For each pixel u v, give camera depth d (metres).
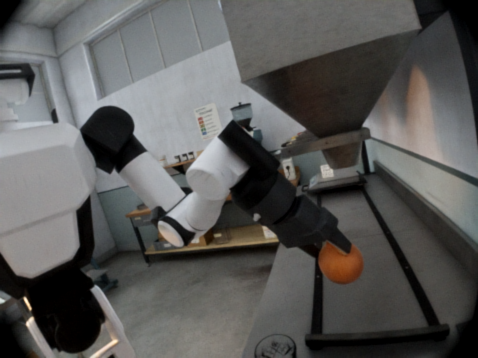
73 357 1.638
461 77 0.472
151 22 3.000
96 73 3.438
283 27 0.389
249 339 0.581
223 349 1.489
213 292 2.165
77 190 0.429
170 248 2.912
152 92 3.080
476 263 0.501
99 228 3.701
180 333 1.729
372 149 1.780
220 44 2.817
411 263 0.678
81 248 0.455
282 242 0.437
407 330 0.439
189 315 1.920
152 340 1.711
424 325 0.462
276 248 2.679
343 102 0.452
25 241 0.368
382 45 0.358
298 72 0.410
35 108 3.174
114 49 3.276
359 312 0.566
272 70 0.410
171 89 2.989
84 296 0.516
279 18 0.388
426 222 0.846
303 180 2.737
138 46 3.150
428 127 0.725
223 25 2.754
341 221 1.107
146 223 2.899
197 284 2.367
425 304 0.508
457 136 0.556
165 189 0.569
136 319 2.013
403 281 0.618
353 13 0.352
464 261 0.570
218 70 2.755
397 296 0.574
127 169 0.548
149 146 3.277
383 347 0.450
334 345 0.482
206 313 1.896
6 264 0.349
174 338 1.688
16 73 0.368
